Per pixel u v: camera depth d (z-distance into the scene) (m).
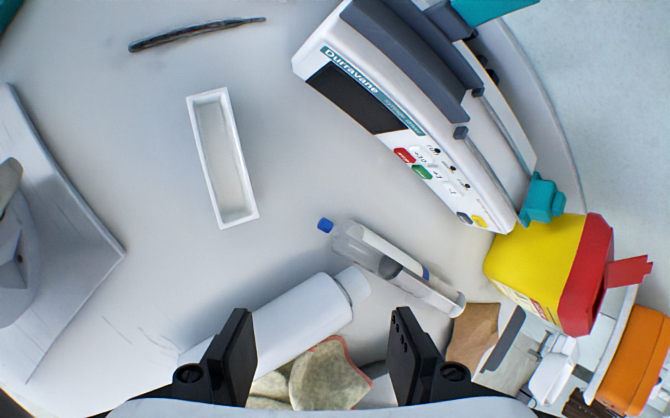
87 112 0.158
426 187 0.281
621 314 0.270
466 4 0.114
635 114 0.118
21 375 0.159
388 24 0.146
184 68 0.178
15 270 0.129
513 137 0.216
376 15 0.142
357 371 0.271
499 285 0.334
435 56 0.164
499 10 0.103
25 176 0.138
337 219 0.254
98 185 0.177
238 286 0.237
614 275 0.199
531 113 0.242
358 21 0.133
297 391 0.234
